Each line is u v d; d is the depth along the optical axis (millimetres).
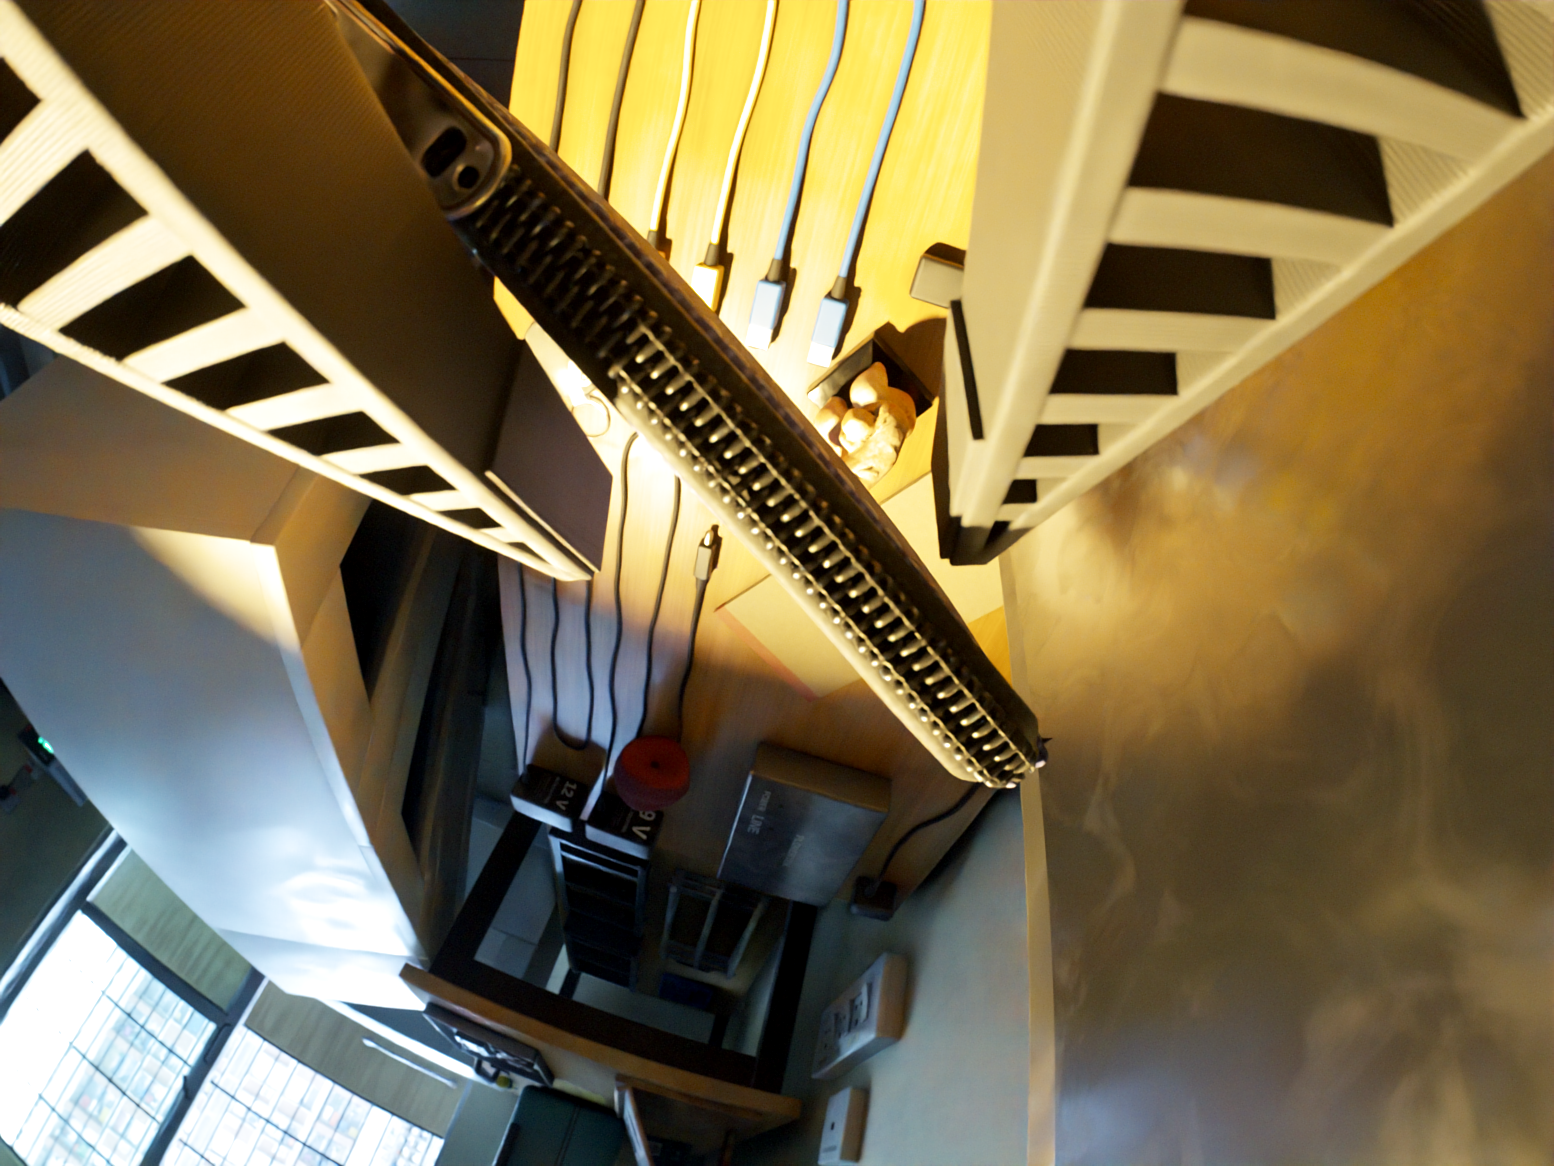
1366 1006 50
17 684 301
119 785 401
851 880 649
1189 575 129
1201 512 130
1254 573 105
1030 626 220
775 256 314
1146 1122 75
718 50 264
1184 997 83
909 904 702
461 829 1154
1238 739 96
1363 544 78
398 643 613
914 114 270
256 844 493
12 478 237
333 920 629
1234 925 80
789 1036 820
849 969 846
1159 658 131
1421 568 66
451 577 897
